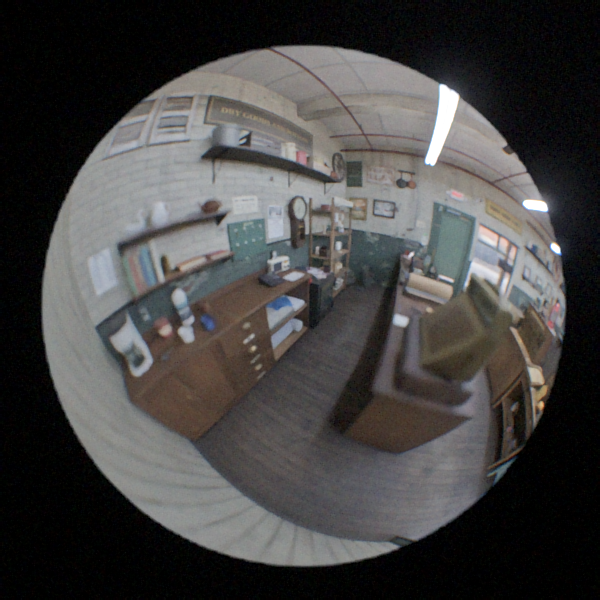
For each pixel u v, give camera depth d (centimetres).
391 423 67.4
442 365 47.1
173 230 81.6
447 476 38.6
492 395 84.0
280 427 117.8
